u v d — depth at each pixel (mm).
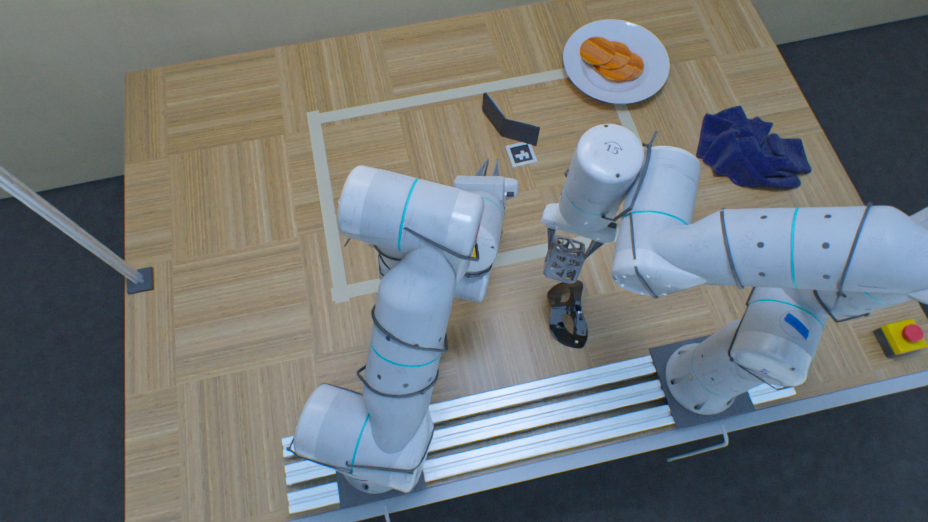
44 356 2250
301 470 1322
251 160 1676
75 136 2277
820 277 742
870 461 2103
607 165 879
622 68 1749
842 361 1452
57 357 2248
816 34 2824
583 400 1375
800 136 1707
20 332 2287
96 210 2492
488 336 1476
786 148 1678
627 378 1397
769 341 996
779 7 2580
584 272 1543
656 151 913
